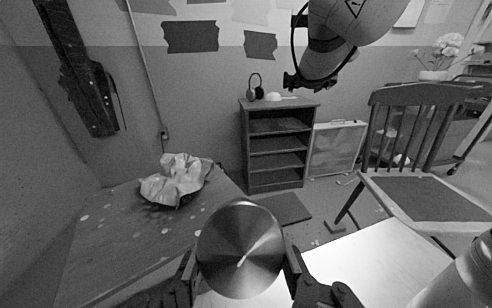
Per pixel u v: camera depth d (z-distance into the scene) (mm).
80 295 292
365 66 1443
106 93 1167
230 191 524
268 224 126
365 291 298
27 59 1012
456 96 723
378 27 173
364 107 1642
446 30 1429
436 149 805
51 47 1007
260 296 294
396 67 1504
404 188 748
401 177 819
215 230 121
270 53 1250
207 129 1441
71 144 1254
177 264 385
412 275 319
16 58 965
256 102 1169
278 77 1347
